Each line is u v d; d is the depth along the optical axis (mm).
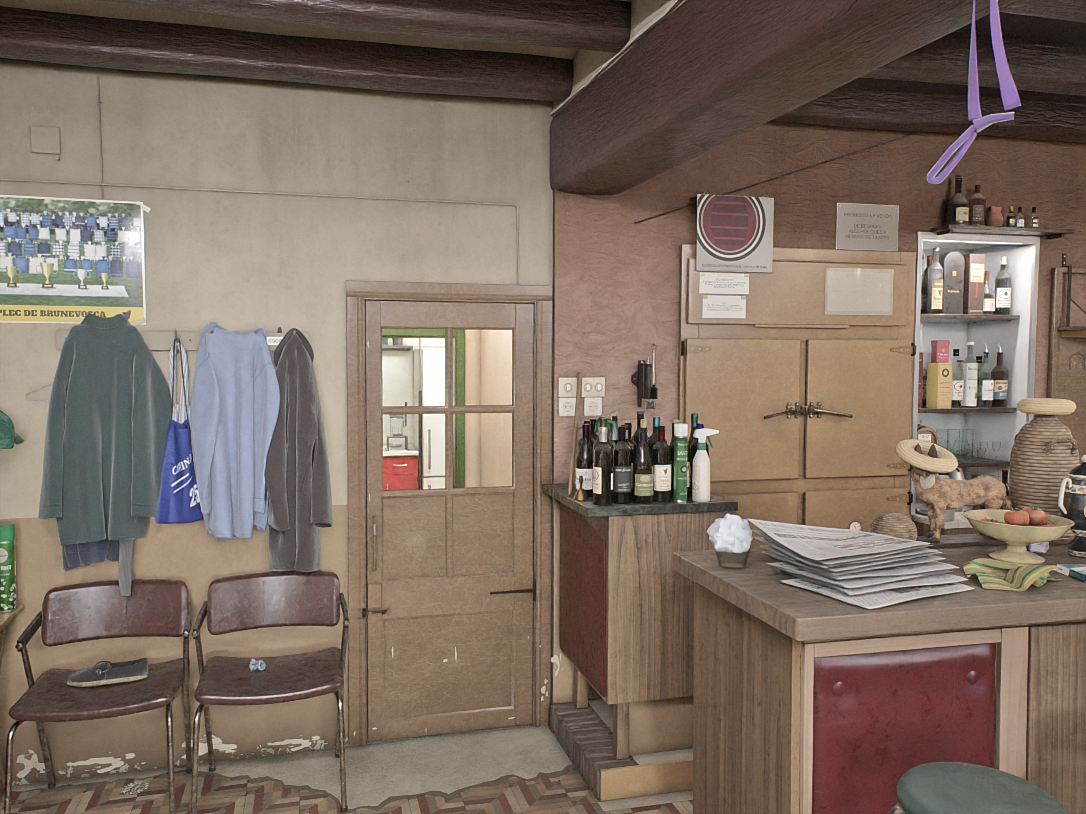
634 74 2991
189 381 3618
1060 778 2426
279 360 3588
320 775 3591
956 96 4161
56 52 3227
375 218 3772
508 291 3918
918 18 1929
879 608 2172
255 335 3583
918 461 2786
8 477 3471
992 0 1478
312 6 2809
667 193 4059
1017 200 4540
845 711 2258
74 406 3375
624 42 3090
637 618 3437
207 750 3711
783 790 2327
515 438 3976
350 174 3737
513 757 3748
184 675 3425
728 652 2690
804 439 4276
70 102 3459
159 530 3619
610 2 3041
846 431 4303
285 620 3629
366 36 3440
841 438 4298
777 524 2591
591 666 3574
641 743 3523
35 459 3491
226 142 3608
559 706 4005
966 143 1502
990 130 4289
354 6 2839
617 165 3391
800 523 4295
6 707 3513
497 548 3994
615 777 3393
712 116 2696
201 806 3357
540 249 3962
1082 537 2756
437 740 3911
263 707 3759
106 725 3608
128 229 3523
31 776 3549
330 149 3711
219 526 3510
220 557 3684
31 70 3421
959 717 2340
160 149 3547
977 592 2329
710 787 2825
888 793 2300
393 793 3444
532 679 4055
